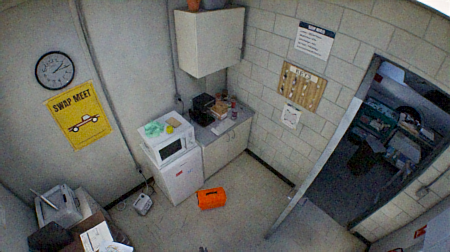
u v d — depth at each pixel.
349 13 1.158
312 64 1.615
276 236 2.149
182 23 1.553
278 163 2.643
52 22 0.943
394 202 1.497
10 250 0.793
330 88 1.591
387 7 0.933
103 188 2.057
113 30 1.295
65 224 1.379
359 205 2.399
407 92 3.126
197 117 2.285
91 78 1.374
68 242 1.280
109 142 1.823
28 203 1.375
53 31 0.980
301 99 1.869
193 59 1.698
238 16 1.691
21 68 0.928
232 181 2.712
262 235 2.162
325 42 1.417
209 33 1.583
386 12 0.956
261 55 1.994
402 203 1.427
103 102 1.563
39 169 1.356
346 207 2.391
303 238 2.117
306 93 1.792
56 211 1.345
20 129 1.097
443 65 0.805
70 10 0.989
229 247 2.055
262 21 1.764
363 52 1.227
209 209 2.398
